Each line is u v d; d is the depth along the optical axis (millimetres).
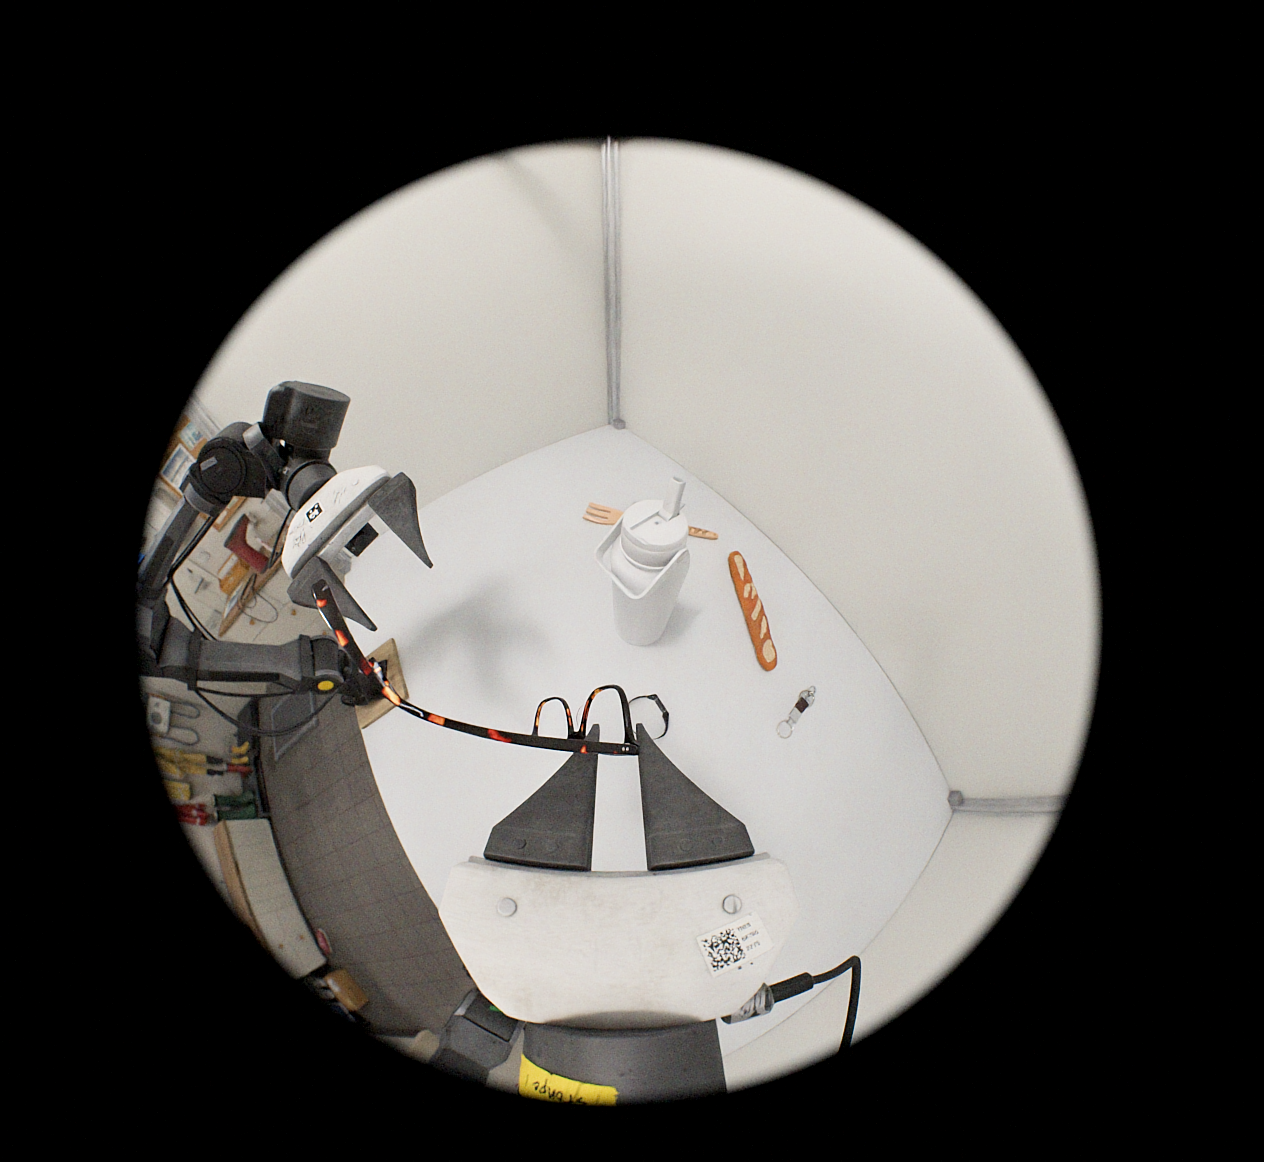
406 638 447
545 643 445
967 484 152
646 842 83
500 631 454
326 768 1013
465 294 258
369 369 269
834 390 246
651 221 183
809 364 247
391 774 338
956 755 266
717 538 532
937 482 191
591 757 122
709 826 80
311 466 119
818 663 425
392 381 321
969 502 159
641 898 53
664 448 665
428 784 339
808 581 500
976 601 195
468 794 338
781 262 146
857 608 422
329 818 876
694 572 504
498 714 394
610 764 366
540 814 87
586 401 646
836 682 408
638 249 254
